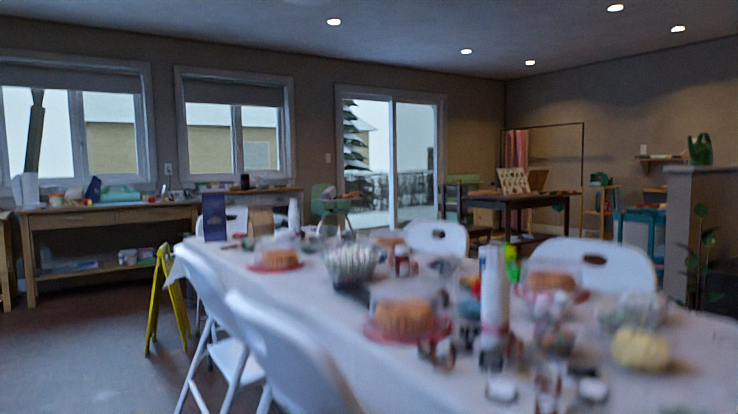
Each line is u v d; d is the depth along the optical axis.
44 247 4.194
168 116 4.704
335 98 5.755
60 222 3.784
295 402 0.918
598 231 6.365
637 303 1.035
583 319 1.084
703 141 5.259
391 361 0.877
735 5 4.006
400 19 4.234
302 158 5.577
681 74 5.397
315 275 1.562
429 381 0.789
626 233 3.368
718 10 4.134
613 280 1.473
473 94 7.130
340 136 5.853
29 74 4.087
